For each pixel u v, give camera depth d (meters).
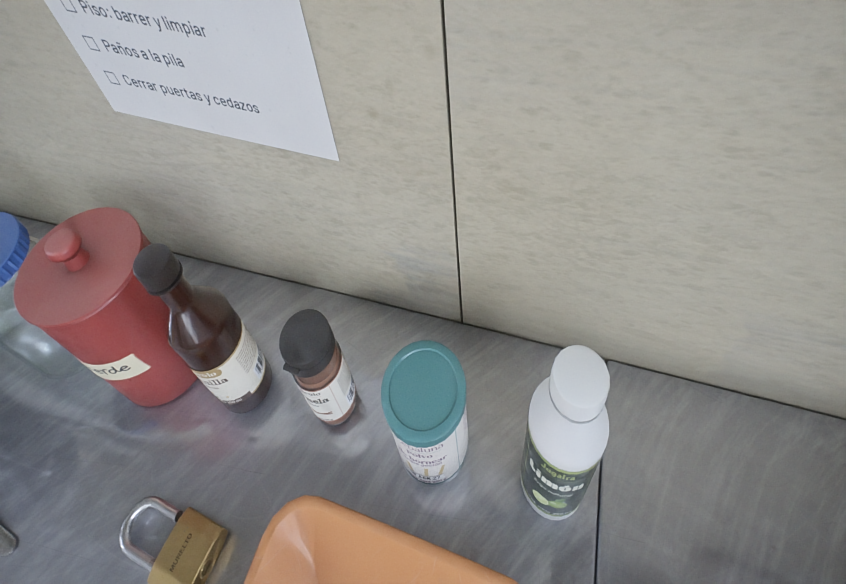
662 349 0.430
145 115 0.421
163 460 0.462
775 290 0.346
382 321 0.509
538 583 0.382
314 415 0.467
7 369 0.528
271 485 0.439
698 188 0.306
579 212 0.348
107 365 0.427
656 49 0.256
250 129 0.392
